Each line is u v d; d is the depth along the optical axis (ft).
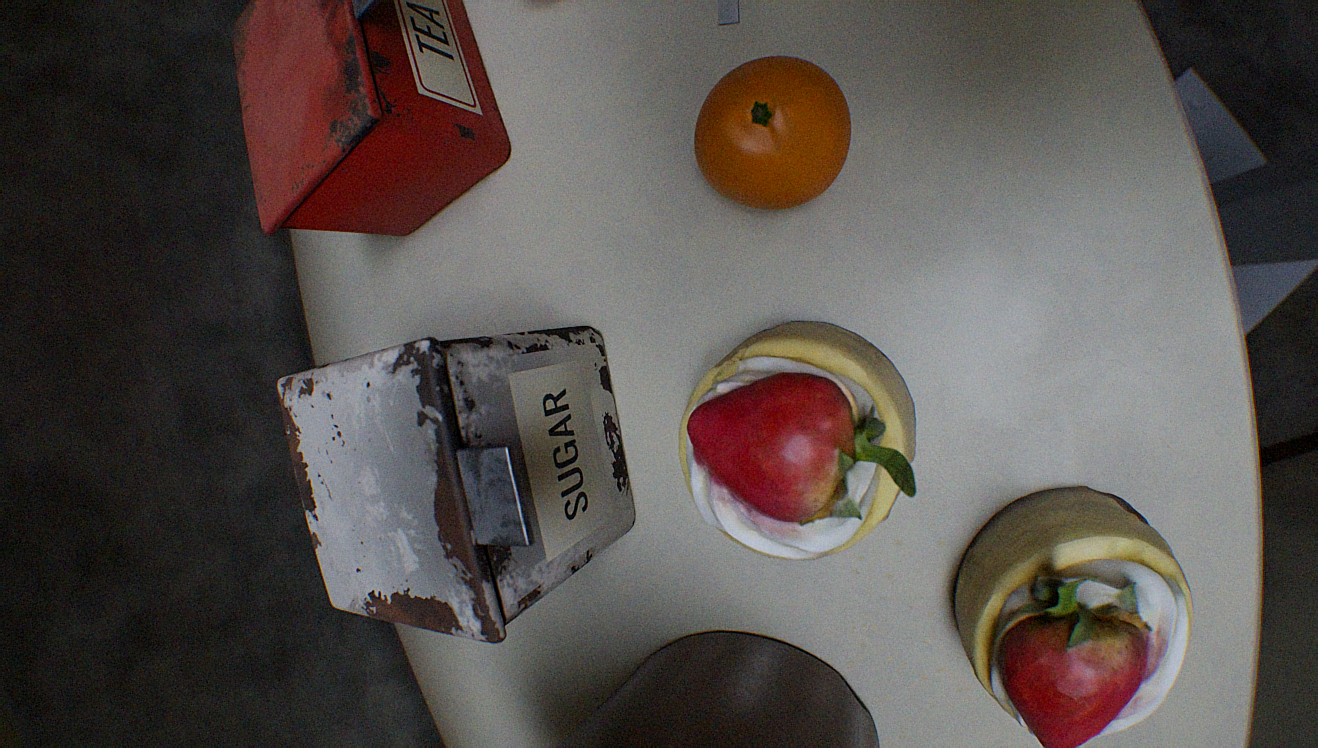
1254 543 0.441
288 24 0.606
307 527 0.965
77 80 0.662
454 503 0.486
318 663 0.897
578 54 0.725
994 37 0.508
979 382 0.571
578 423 0.672
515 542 0.471
